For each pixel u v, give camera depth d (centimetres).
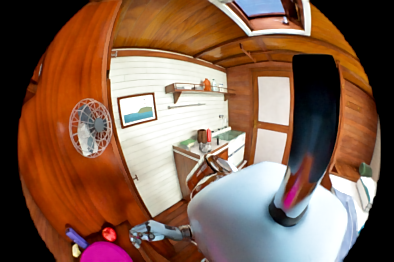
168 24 48.4
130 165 99.1
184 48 95.8
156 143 116.9
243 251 5.6
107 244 23.7
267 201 8.5
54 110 12.8
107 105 30.5
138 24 37.6
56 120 14.6
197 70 131.7
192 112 144.3
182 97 127.1
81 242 15.5
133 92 85.0
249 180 11.9
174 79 112.4
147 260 23.7
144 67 83.8
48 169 12.5
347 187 34.9
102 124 24.4
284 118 138.4
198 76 135.8
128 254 25.5
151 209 126.7
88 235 24.3
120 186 40.2
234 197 10.2
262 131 173.3
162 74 100.1
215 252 7.4
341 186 42.7
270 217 6.9
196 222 12.2
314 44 28.0
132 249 28.5
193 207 14.3
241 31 60.3
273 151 168.4
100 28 12.3
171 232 28.1
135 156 101.7
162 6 26.1
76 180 24.1
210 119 174.2
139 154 104.7
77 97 20.0
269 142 169.6
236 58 121.8
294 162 5.1
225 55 120.9
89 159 28.6
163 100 110.5
